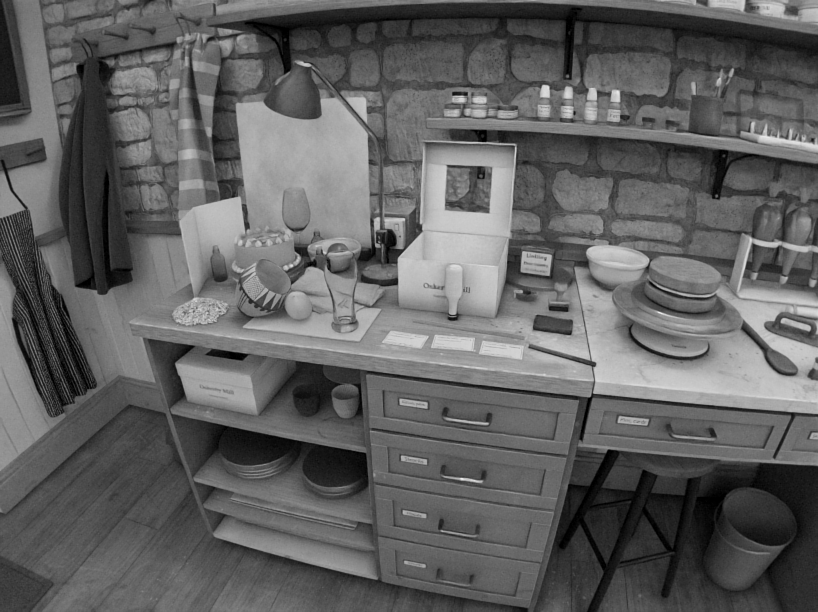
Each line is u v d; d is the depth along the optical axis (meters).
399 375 0.969
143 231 1.704
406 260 1.071
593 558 1.458
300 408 1.175
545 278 1.266
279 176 1.402
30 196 1.607
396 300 1.165
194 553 1.464
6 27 1.344
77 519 1.537
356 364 0.951
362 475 1.293
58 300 1.719
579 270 1.356
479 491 1.044
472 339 0.985
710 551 1.341
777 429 0.808
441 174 1.222
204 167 1.518
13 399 1.569
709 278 0.855
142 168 1.684
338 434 1.134
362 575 1.333
